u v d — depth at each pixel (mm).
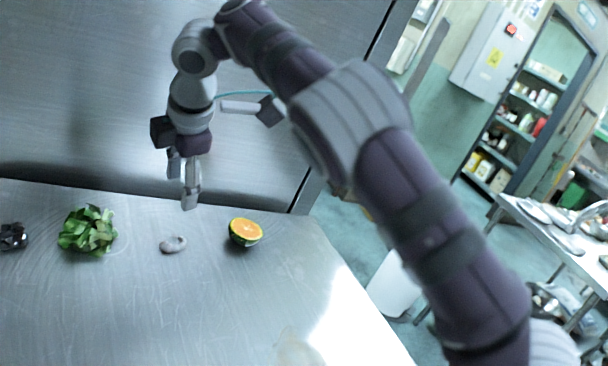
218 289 554
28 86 516
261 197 811
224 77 637
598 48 3421
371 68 211
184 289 526
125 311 453
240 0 300
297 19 628
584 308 1419
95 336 405
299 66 242
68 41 508
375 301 2123
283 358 494
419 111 2920
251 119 701
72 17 493
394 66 2701
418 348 1990
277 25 271
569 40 4511
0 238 434
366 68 212
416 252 202
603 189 6025
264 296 581
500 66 2767
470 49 2696
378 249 2720
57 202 551
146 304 476
